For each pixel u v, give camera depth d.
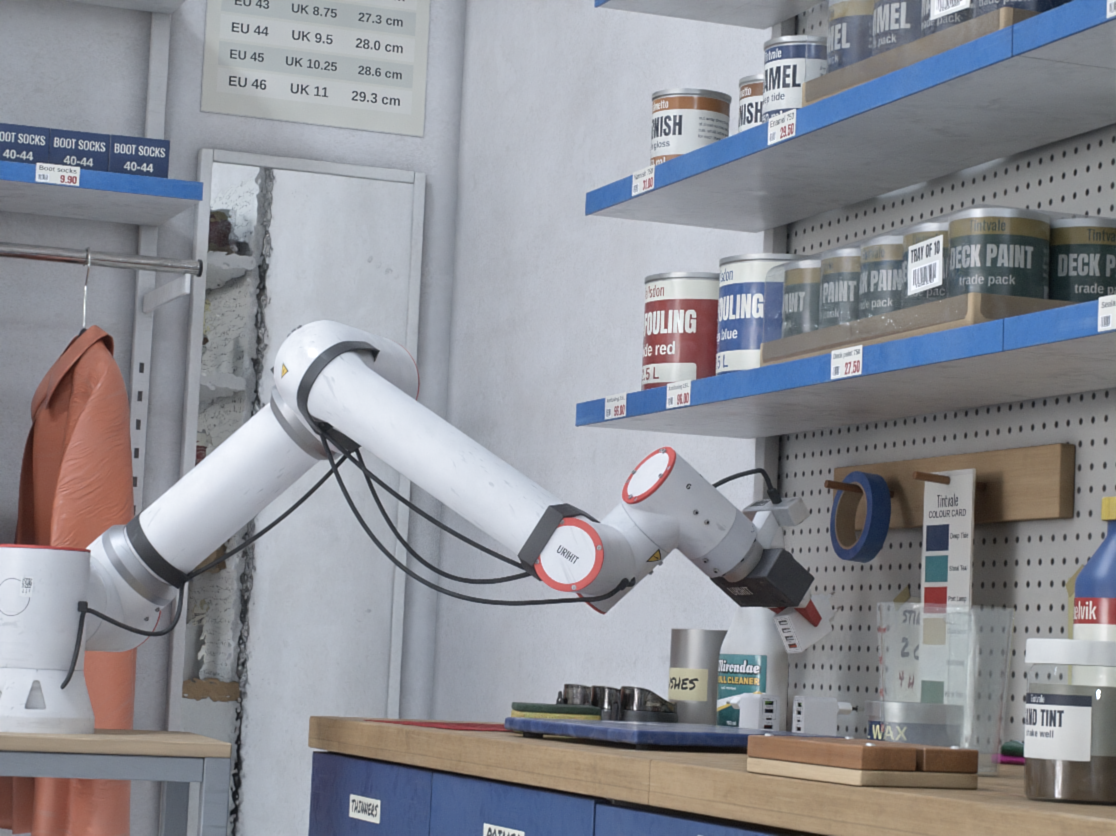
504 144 4.777
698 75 3.985
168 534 3.200
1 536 4.665
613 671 4.120
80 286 4.744
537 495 2.931
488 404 4.753
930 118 2.862
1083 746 1.872
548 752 2.607
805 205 3.431
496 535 2.941
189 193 4.451
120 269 4.772
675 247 4.017
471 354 4.860
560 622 4.345
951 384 2.848
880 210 3.395
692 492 2.975
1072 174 2.972
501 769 2.726
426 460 2.960
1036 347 2.501
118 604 3.205
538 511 2.917
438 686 4.893
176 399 4.792
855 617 3.376
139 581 3.203
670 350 3.421
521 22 4.741
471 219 4.917
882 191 3.307
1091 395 2.902
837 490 3.287
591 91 4.393
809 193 3.343
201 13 4.856
